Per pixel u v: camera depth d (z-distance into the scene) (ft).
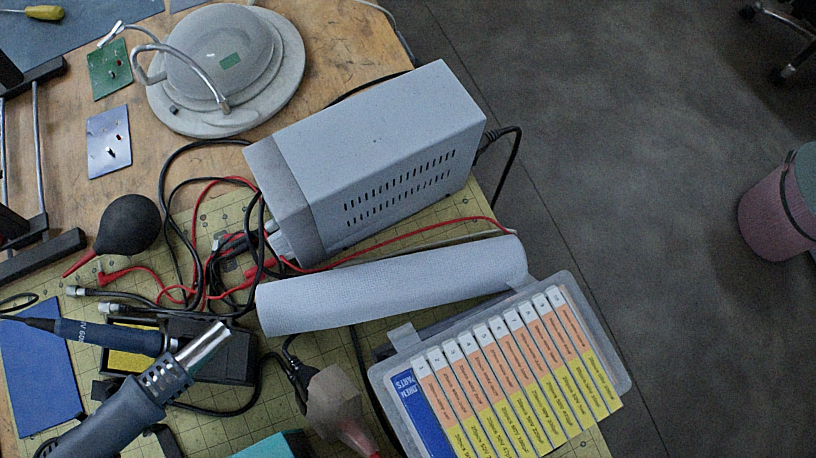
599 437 1.669
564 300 1.224
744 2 6.507
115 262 1.789
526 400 1.138
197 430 1.607
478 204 1.947
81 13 2.222
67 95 2.050
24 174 1.903
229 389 1.664
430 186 1.733
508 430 1.112
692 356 4.630
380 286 1.641
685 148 5.454
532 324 1.200
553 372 1.163
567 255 4.925
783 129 5.695
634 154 5.373
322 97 2.088
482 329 1.190
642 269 4.916
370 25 2.237
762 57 6.118
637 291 4.834
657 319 4.745
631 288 4.842
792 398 4.503
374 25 2.238
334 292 1.624
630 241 5.013
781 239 4.599
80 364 1.647
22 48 2.138
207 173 1.944
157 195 1.902
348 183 1.391
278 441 1.256
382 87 1.503
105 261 1.788
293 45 2.085
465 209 1.937
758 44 6.204
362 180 1.409
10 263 1.696
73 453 1.098
